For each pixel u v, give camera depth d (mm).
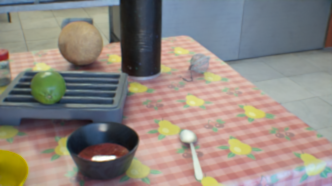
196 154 719
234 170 681
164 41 1248
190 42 1246
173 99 905
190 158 708
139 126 799
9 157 647
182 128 796
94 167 615
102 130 707
